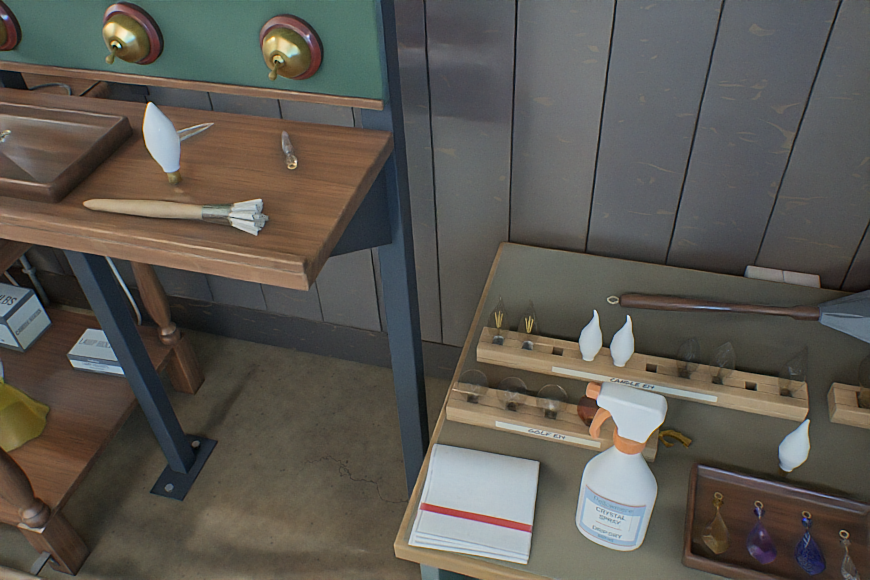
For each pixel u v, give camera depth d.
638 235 1.372
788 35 1.067
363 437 1.700
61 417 1.567
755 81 1.124
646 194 1.309
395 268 1.026
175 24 0.839
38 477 1.460
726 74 1.129
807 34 1.059
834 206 1.222
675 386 1.072
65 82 1.321
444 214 1.472
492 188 1.396
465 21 1.193
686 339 1.173
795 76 1.102
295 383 1.829
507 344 1.144
